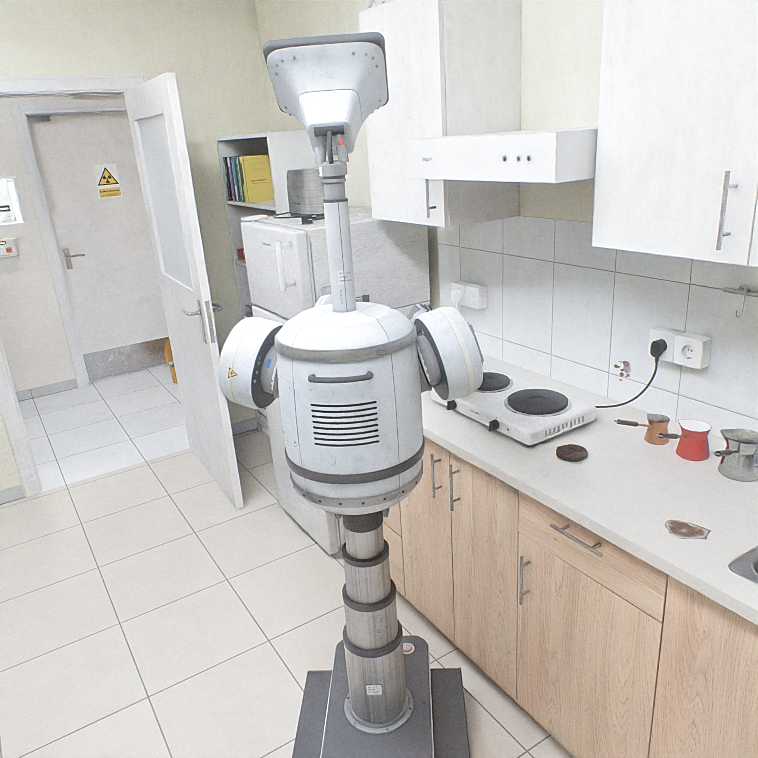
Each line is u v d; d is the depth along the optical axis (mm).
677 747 1494
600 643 1629
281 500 3257
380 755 1716
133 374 5509
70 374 5235
